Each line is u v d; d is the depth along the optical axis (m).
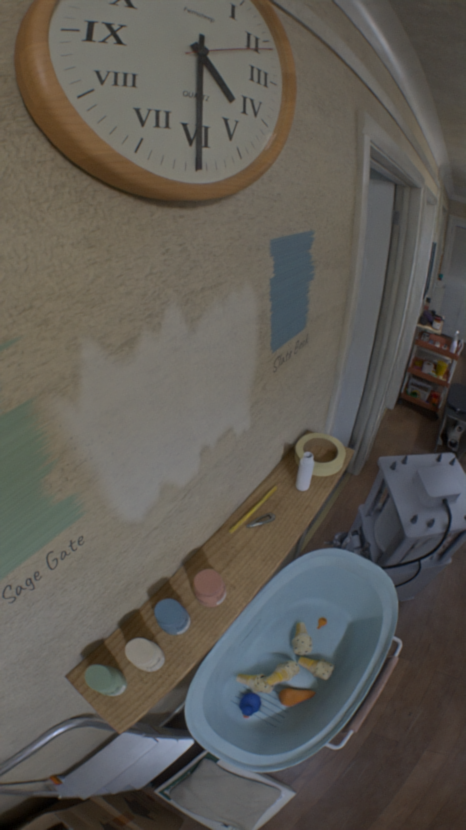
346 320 0.719
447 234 3.687
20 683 0.257
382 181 1.168
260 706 0.718
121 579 0.384
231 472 0.533
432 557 1.265
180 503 0.439
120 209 0.201
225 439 0.475
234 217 0.304
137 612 0.442
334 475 0.673
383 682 0.644
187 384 0.357
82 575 0.317
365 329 1.706
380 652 0.699
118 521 0.342
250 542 0.554
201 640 0.411
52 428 0.233
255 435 0.554
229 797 0.640
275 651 0.893
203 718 0.580
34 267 0.170
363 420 2.073
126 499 0.342
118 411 0.289
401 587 1.397
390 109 0.502
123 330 0.258
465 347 4.321
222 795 0.649
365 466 2.443
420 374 2.745
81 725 0.375
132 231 0.220
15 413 0.199
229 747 0.508
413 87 0.541
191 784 0.688
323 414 0.866
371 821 0.460
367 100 0.412
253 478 0.623
